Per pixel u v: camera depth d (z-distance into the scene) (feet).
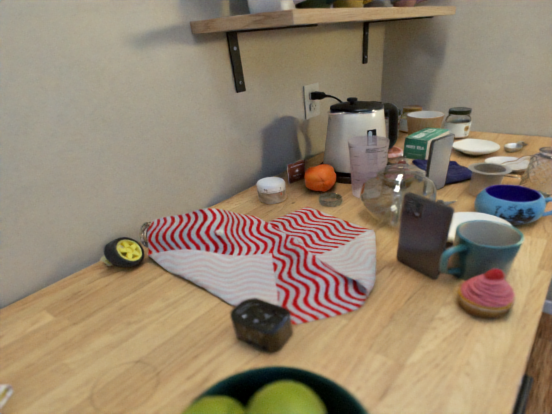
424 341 1.451
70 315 1.748
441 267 1.683
